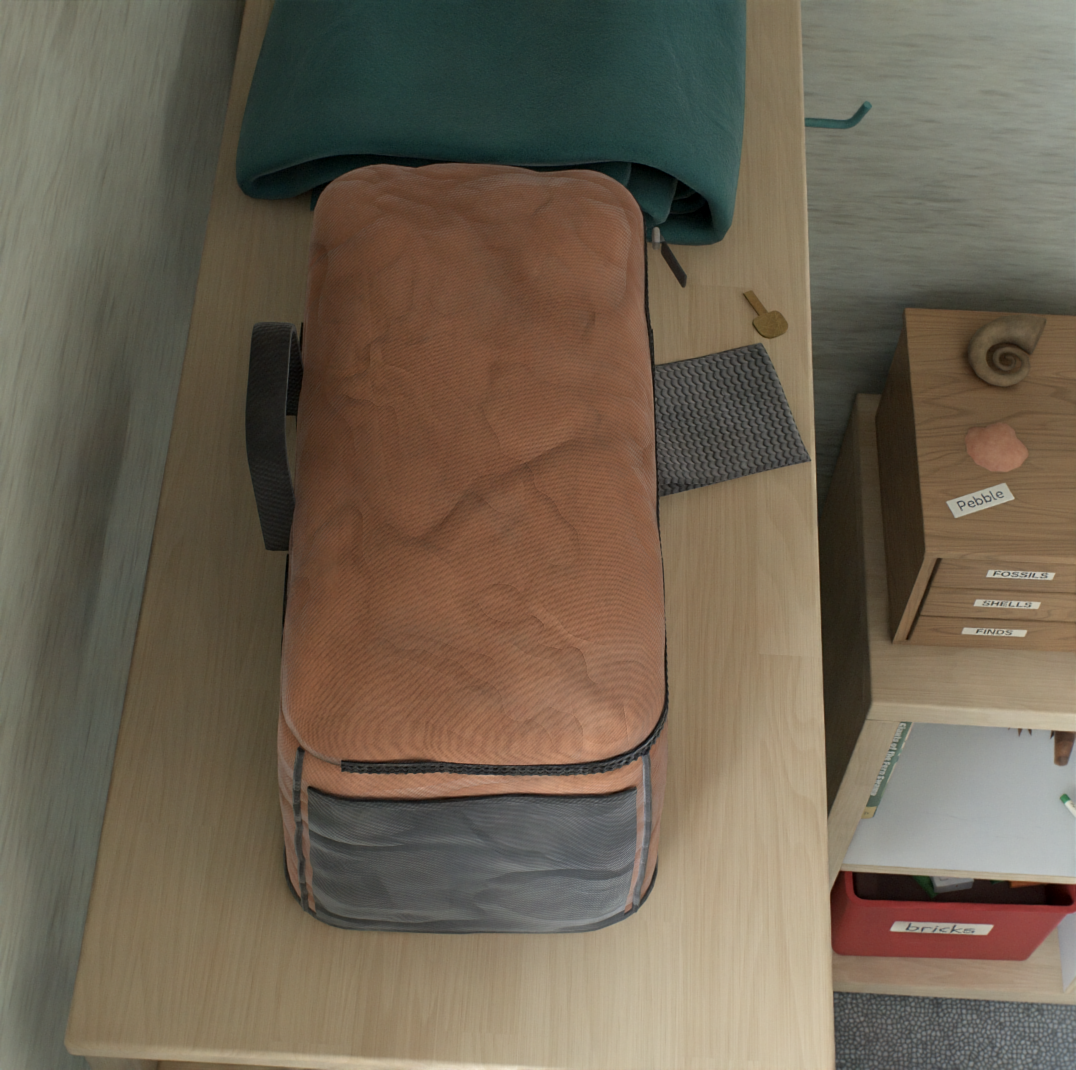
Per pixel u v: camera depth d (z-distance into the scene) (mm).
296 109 1385
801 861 1175
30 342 1060
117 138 1246
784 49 1525
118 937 1133
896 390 1990
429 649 997
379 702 990
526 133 1355
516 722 989
